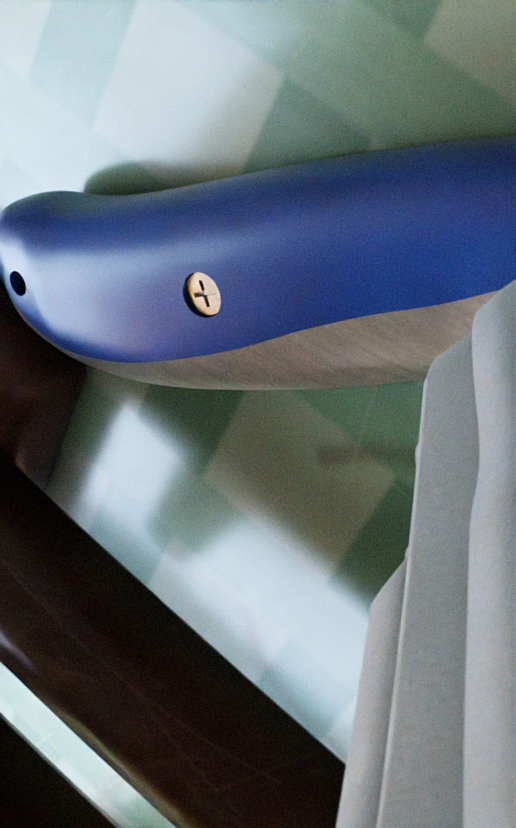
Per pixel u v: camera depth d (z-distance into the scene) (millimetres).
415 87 175
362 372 177
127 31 202
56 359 236
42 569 219
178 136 206
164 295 191
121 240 194
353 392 207
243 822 197
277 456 223
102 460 253
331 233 168
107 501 258
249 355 186
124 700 206
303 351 180
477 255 156
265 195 176
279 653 245
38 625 210
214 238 181
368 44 177
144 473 247
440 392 50
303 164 179
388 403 203
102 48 207
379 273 166
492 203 152
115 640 214
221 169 203
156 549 255
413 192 159
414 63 173
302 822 201
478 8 163
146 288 193
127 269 194
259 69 190
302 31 182
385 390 202
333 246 169
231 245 180
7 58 222
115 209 198
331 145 188
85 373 240
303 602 235
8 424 234
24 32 216
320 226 169
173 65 200
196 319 189
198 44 195
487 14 163
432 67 172
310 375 183
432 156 160
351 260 168
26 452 242
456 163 156
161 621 221
